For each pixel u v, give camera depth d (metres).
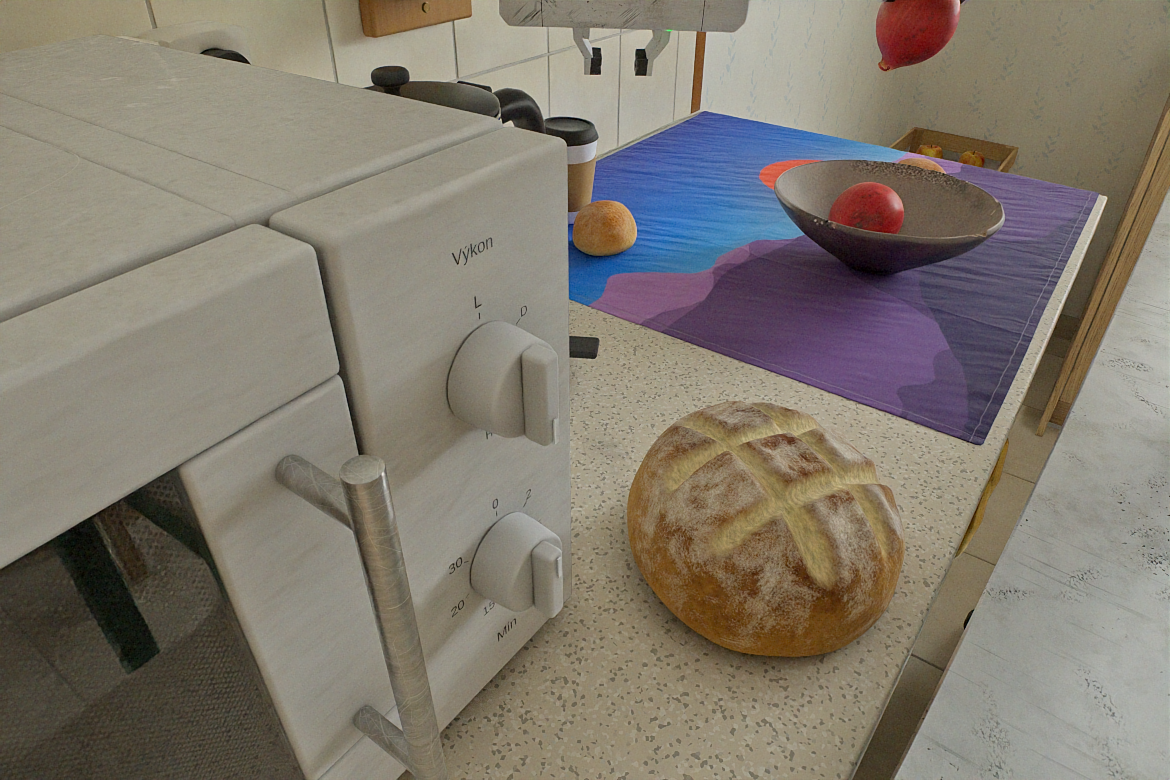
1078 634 0.381
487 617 0.358
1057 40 2.044
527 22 0.615
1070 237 0.860
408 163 0.260
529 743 0.374
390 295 0.238
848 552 0.390
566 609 0.440
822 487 0.416
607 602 0.445
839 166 0.845
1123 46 1.961
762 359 0.651
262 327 0.204
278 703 0.261
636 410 0.594
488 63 0.837
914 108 2.350
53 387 0.164
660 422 0.582
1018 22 2.079
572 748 0.372
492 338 0.272
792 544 0.387
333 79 0.688
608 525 0.495
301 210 0.227
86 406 0.172
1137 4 1.901
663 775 0.361
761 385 0.622
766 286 0.758
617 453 0.553
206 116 0.302
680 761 0.366
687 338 0.678
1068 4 1.991
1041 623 0.387
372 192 0.239
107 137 0.281
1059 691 0.355
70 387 0.167
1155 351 0.599
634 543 0.439
